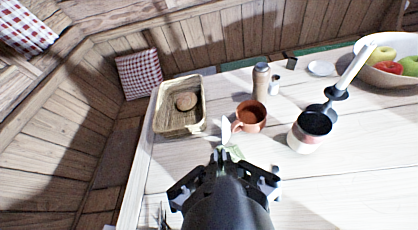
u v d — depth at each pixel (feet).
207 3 3.041
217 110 1.900
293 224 1.103
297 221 1.108
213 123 1.793
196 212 0.331
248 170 0.571
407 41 1.605
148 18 3.313
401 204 1.045
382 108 1.474
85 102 3.034
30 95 2.267
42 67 2.569
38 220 2.037
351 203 1.104
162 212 1.336
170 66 4.094
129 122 3.489
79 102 2.922
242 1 3.006
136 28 3.293
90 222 2.343
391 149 1.252
